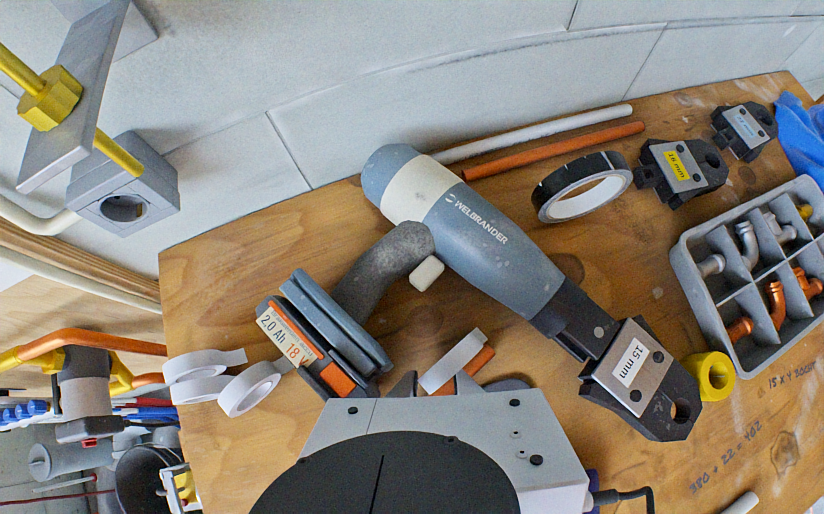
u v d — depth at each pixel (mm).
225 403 263
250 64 218
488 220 286
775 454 250
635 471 268
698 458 263
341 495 66
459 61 282
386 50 249
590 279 332
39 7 117
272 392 319
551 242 348
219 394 289
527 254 278
